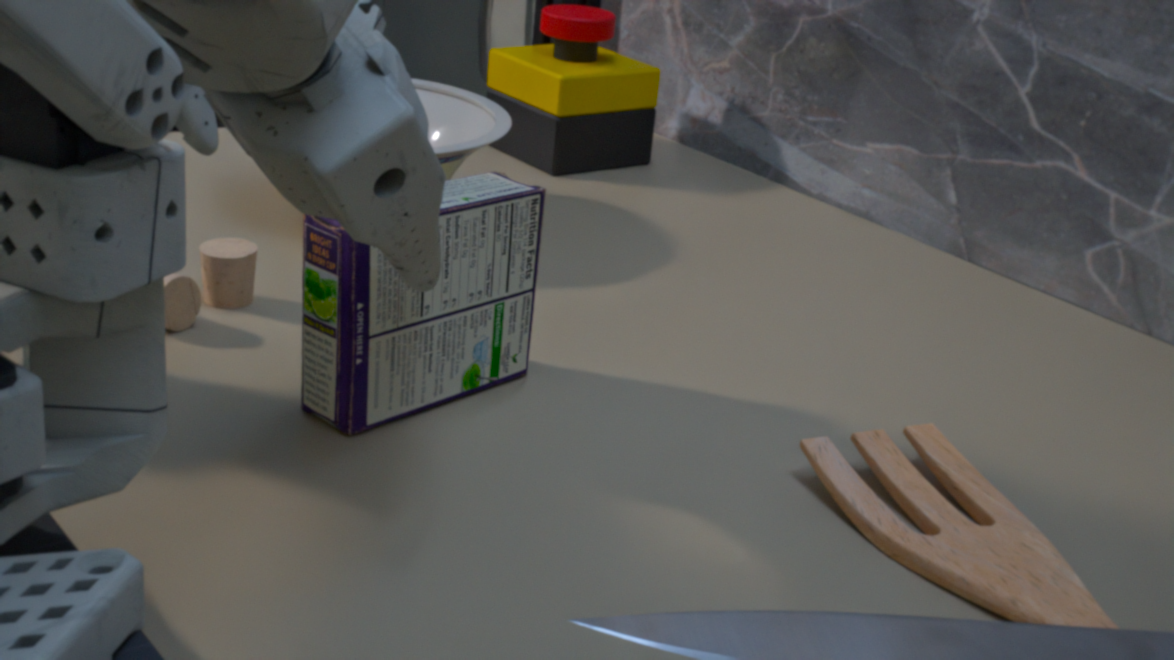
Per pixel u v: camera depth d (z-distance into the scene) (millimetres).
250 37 373
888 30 735
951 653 364
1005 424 548
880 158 753
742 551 446
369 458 479
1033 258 690
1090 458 528
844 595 428
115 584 323
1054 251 680
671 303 631
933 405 558
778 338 606
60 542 368
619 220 729
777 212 765
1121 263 653
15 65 283
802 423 533
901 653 360
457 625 397
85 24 285
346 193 398
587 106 783
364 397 488
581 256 675
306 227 478
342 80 403
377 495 457
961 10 699
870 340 613
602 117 792
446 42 1468
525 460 487
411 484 465
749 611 368
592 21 783
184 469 461
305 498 451
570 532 447
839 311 640
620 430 514
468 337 516
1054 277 682
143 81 304
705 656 346
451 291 503
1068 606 418
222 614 392
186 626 385
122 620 327
